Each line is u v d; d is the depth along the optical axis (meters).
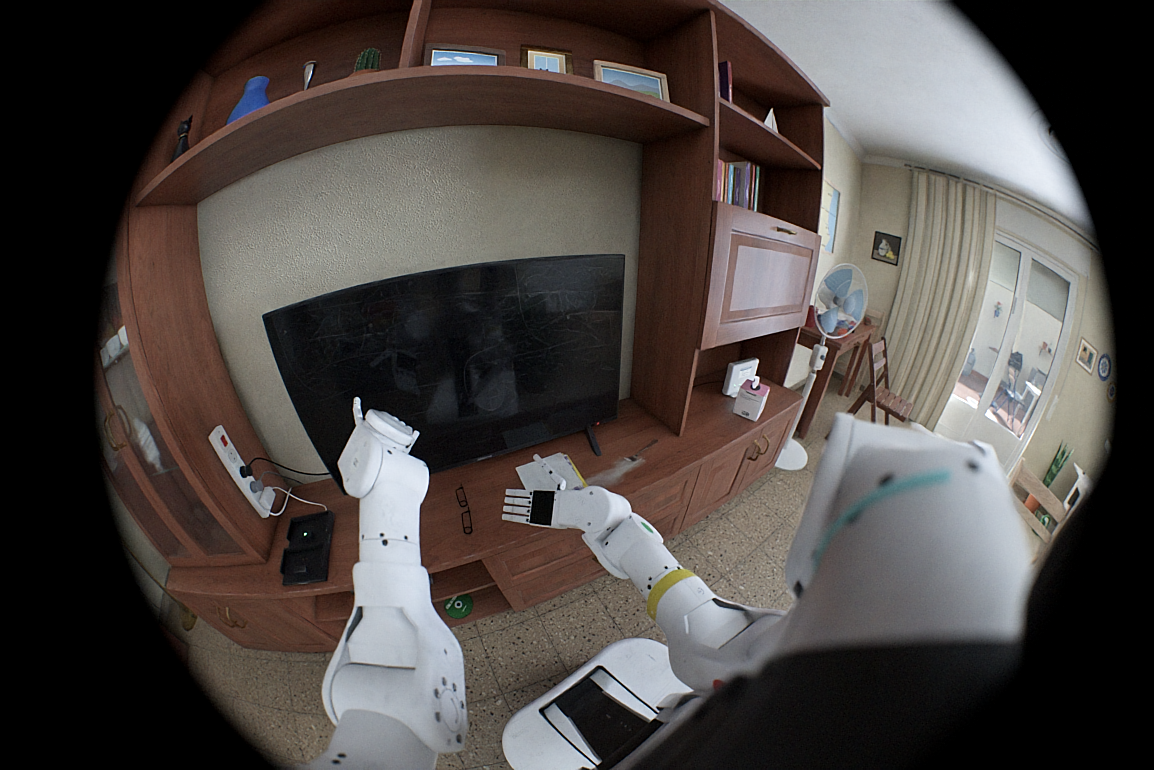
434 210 0.667
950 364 1.503
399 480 0.294
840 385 2.604
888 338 2.056
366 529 0.235
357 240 0.584
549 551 0.757
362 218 0.565
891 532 0.056
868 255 2.094
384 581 0.201
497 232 0.790
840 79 0.787
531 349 0.776
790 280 1.003
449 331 0.642
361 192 0.530
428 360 0.642
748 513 1.339
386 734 0.067
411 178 0.590
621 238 1.004
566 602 0.959
